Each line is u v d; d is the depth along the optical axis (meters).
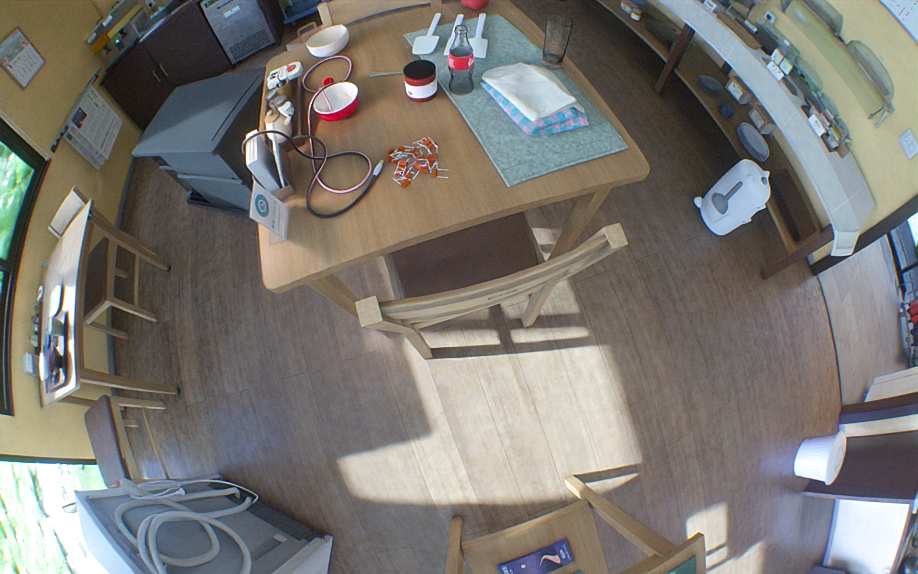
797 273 1.308
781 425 1.082
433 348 1.243
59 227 0.658
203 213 1.427
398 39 0.739
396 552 1.024
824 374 1.126
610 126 0.640
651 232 1.361
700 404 1.155
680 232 1.363
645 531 0.510
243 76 0.882
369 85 0.684
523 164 0.608
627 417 1.159
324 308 1.285
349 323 1.269
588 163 0.616
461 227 0.598
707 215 1.282
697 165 1.475
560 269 0.479
